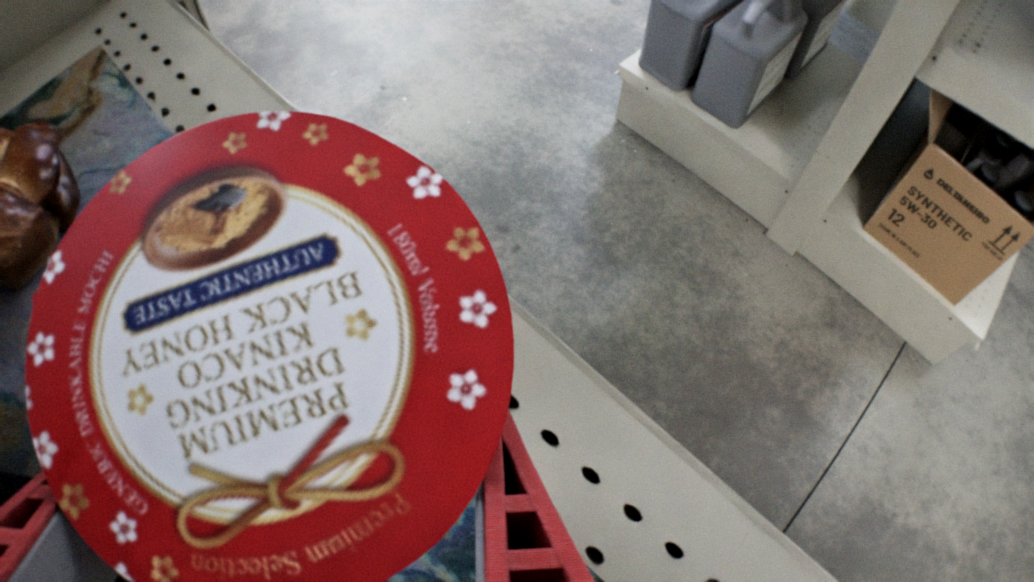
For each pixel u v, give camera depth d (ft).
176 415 0.241
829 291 4.039
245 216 0.268
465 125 4.677
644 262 4.129
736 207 4.351
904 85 2.666
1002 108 2.354
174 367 0.246
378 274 0.265
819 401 3.672
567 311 3.957
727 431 3.592
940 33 2.441
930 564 3.152
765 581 0.822
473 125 4.678
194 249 0.262
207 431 0.240
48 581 0.207
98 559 0.246
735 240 4.220
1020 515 3.252
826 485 3.422
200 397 0.244
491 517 0.232
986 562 3.127
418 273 0.267
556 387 0.965
